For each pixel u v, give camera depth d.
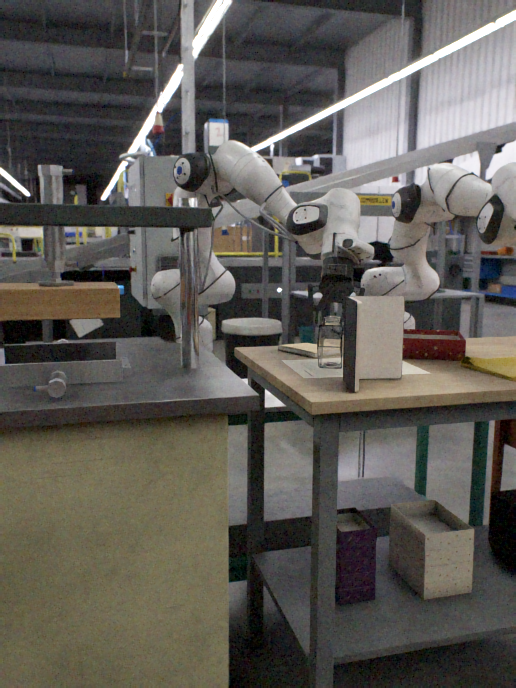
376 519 2.067
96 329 7.055
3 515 1.091
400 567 1.688
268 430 3.970
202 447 1.166
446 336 1.750
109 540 1.148
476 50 12.975
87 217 1.231
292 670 1.773
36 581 1.124
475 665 1.804
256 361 1.565
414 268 1.997
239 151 1.689
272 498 2.132
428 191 1.731
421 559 1.579
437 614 1.521
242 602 2.097
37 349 1.409
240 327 4.428
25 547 1.110
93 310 1.236
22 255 8.772
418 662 1.812
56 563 1.129
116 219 1.246
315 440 1.252
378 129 17.298
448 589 1.595
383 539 1.892
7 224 1.199
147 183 3.186
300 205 1.561
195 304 1.356
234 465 3.353
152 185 3.194
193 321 1.359
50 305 1.214
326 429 1.227
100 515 1.136
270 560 1.764
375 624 1.478
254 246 10.281
